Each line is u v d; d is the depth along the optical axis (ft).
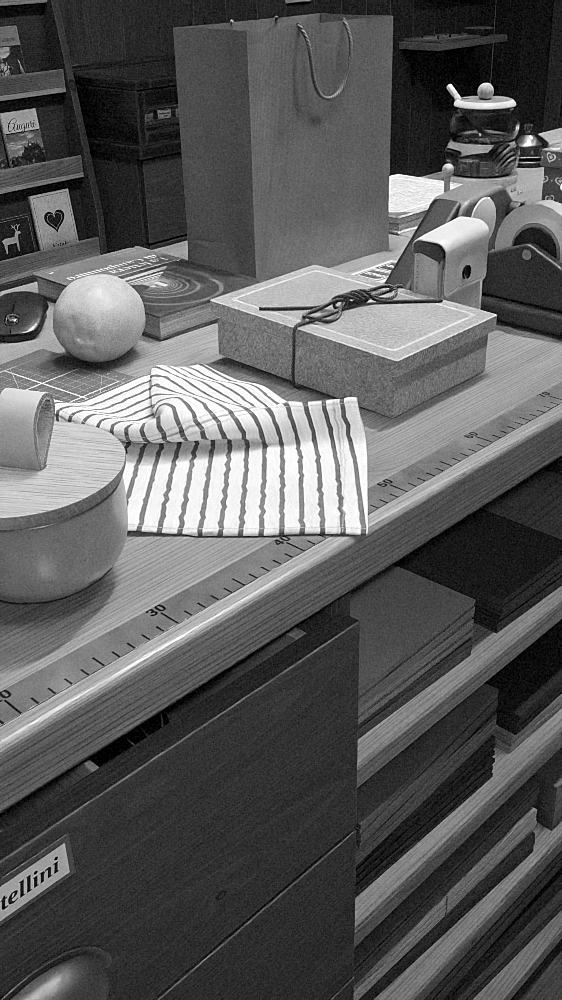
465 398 2.663
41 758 1.624
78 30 9.173
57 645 1.774
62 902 1.826
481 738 3.295
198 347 3.047
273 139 3.346
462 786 3.268
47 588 1.789
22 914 1.760
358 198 3.749
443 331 2.633
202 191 3.523
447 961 3.510
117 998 2.045
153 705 1.780
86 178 8.696
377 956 3.244
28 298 3.245
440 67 12.978
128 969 2.040
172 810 1.974
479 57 13.485
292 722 2.180
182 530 2.088
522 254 3.032
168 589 1.918
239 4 10.374
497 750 3.524
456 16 12.880
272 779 2.196
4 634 1.806
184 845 2.040
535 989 4.488
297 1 10.874
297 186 3.499
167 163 8.532
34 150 8.408
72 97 8.433
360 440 2.391
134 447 2.408
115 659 1.732
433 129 13.280
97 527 1.788
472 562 3.208
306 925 2.526
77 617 1.846
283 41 3.240
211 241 3.591
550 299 3.023
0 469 1.835
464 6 12.930
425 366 2.591
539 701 3.513
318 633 2.208
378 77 3.598
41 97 8.392
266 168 3.357
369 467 2.333
